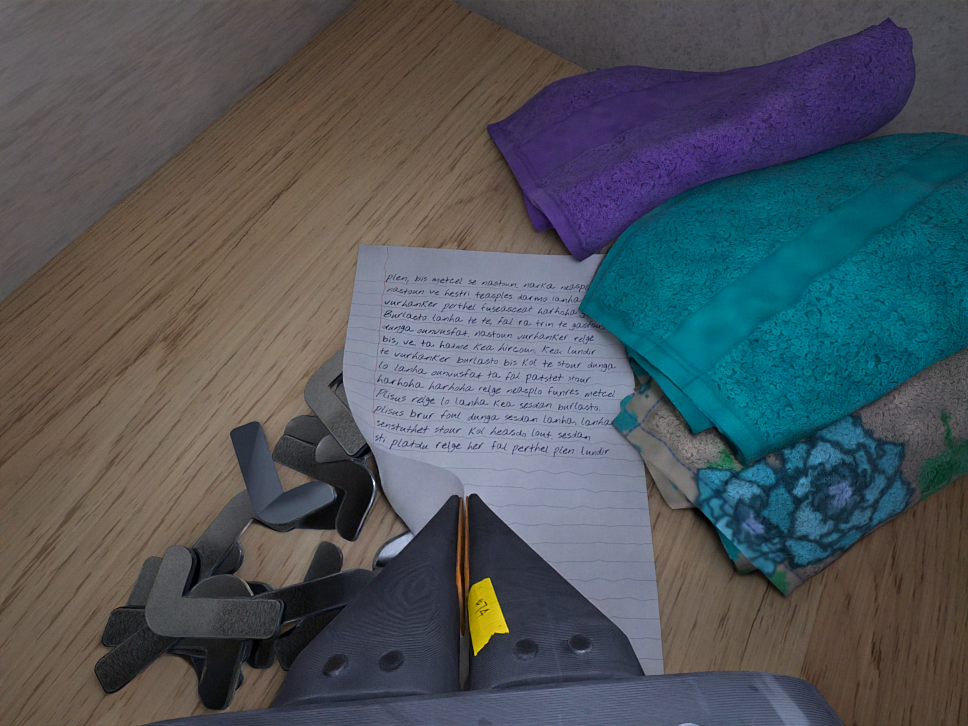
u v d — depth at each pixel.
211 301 0.213
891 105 0.182
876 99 0.178
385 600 0.098
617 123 0.219
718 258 0.166
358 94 0.265
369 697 0.074
